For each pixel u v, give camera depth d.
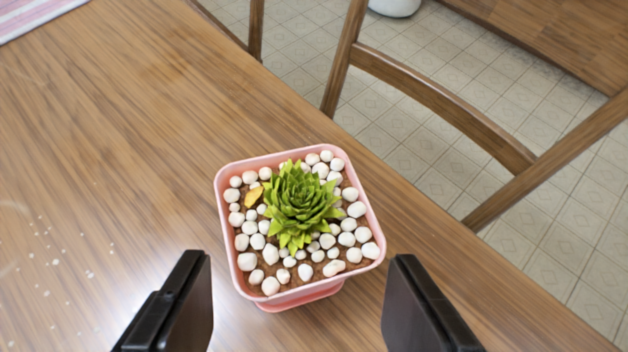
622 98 0.340
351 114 1.319
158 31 0.361
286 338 0.210
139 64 0.331
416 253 0.248
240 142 0.290
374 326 0.218
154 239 0.238
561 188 1.207
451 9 1.781
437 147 1.264
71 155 0.269
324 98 0.645
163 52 0.343
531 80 1.522
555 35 0.369
